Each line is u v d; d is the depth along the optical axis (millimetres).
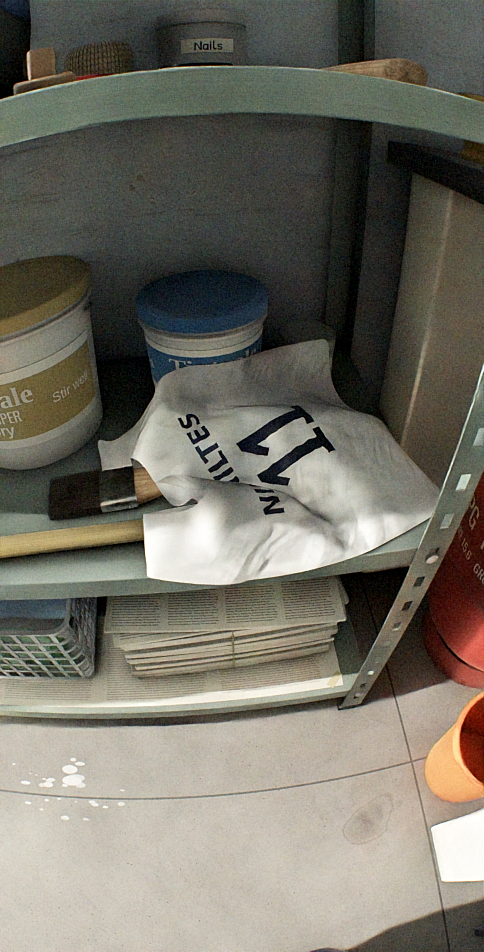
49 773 680
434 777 626
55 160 492
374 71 224
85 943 448
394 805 640
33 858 557
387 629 566
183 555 424
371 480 492
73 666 677
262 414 515
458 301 567
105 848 590
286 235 614
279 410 519
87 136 477
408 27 381
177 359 524
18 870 534
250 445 511
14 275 493
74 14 341
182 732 754
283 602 663
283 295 681
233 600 666
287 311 700
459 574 660
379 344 755
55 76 186
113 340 700
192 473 499
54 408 498
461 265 530
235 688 728
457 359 634
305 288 676
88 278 474
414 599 520
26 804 631
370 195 576
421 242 563
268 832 621
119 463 538
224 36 316
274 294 679
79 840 595
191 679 739
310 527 454
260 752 728
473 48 392
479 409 332
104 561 446
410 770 684
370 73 230
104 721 763
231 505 430
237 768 707
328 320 702
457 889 502
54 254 589
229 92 176
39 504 497
